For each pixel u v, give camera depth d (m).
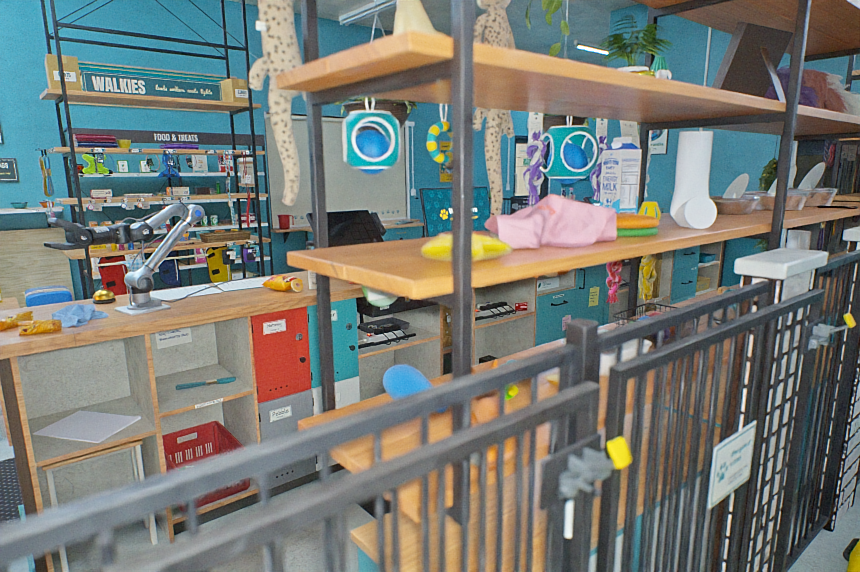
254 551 2.169
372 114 1.250
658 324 1.070
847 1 1.846
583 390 0.830
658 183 6.618
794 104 1.629
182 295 2.380
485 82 1.056
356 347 2.619
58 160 5.453
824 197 2.422
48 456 1.916
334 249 1.214
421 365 3.150
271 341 2.337
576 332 0.915
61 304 2.256
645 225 1.387
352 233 2.781
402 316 3.227
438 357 3.017
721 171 6.046
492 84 1.081
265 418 2.376
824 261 1.573
